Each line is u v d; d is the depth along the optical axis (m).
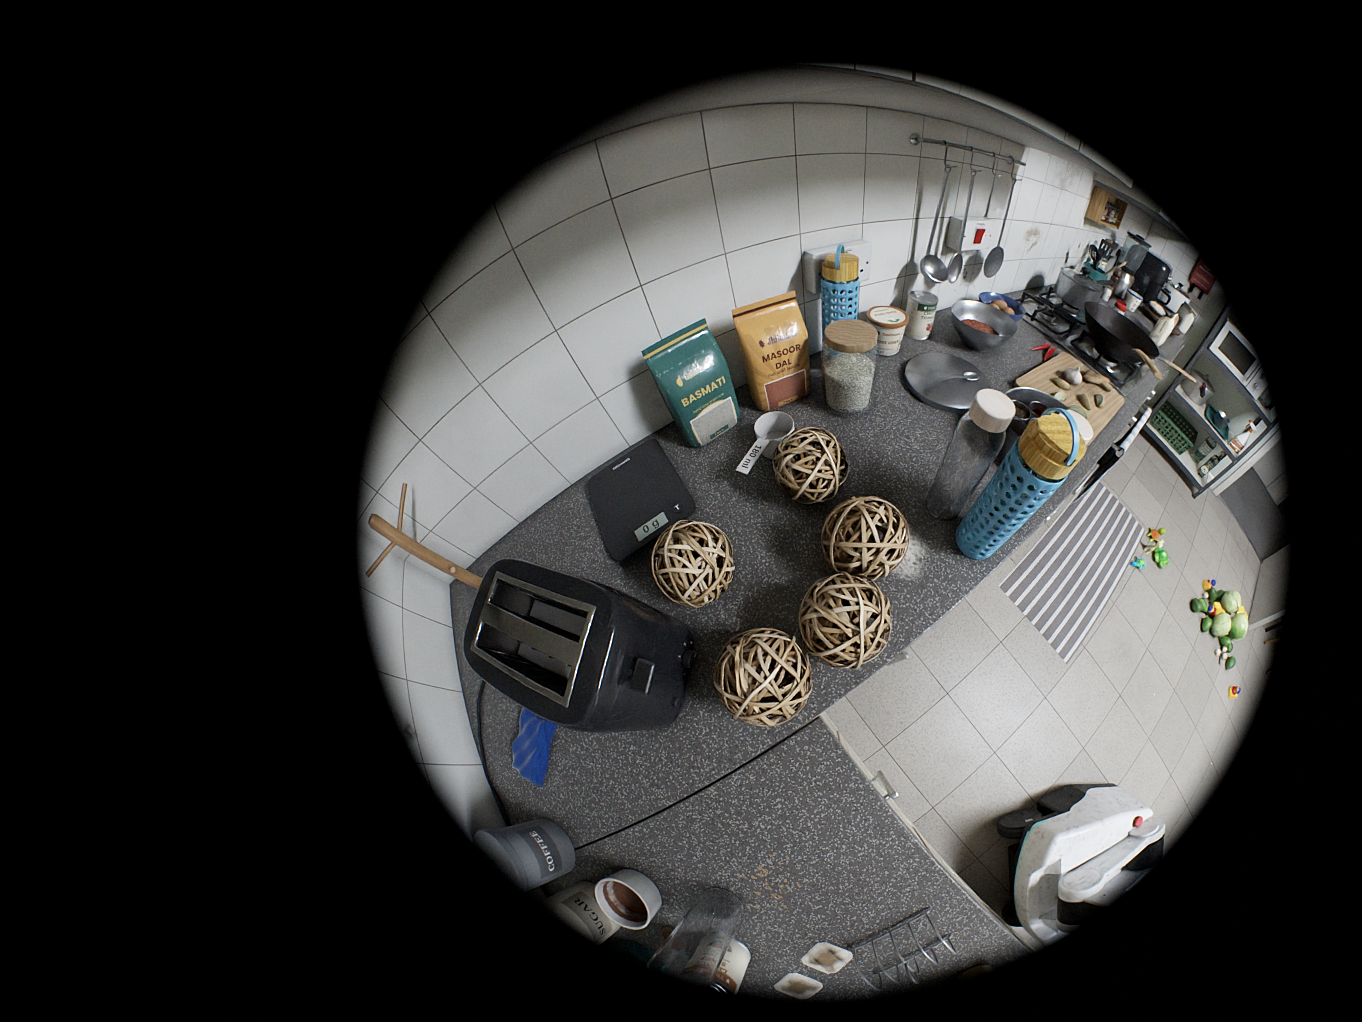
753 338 0.518
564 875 0.266
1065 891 0.489
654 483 0.558
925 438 0.615
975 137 0.393
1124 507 1.588
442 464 0.348
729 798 0.358
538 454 0.488
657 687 0.339
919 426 0.630
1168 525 1.531
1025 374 0.693
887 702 1.213
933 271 0.657
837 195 0.438
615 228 0.307
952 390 0.651
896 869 0.309
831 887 0.299
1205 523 1.532
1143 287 1.094
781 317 0.523
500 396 0.367
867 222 0.515
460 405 0.321
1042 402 0.602
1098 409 0.650
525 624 0.273
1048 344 0.774
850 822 0.344
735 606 0.478
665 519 0.524
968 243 0.629
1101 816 0.666
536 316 0.327
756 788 0.365
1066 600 1.359
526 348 0.350
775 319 0.521
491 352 0.311
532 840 0.240
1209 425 1.303
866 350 0.512
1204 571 1.375
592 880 0.273
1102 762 1.009
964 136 0.387
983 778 1.052
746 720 0.357
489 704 0.385
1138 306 1.117
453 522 0.423
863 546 0.403
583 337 0.404
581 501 0.568
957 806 1.008
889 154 0.394
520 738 0.348
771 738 0.396
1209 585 1.281
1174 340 0.986
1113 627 1.287
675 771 0.371
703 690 0.424
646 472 0.570
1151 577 1.387
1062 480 0.313
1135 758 0.985
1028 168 0.504
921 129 0.356
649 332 0.474
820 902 0.288
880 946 0.246
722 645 0.453
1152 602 1.324
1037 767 1.046
